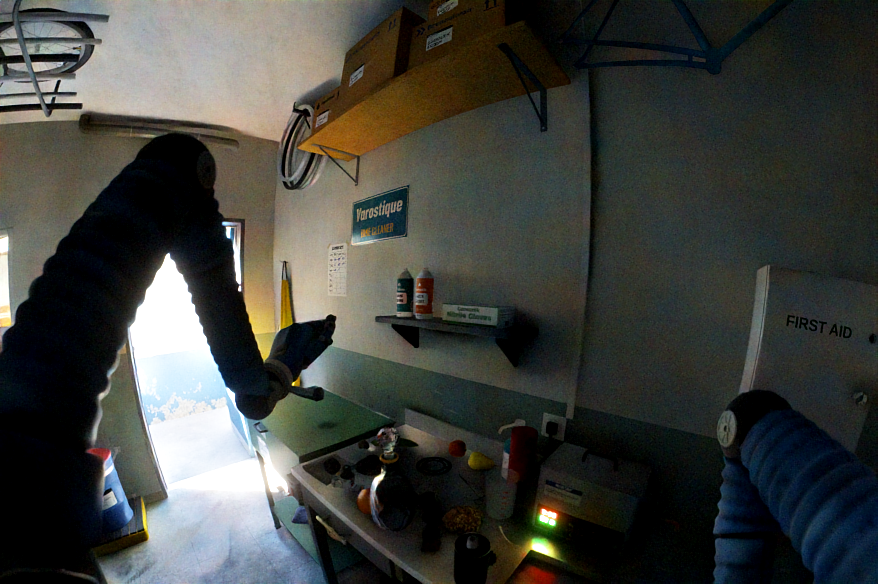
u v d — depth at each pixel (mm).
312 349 694
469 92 887
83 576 80
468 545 615
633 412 887
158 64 749
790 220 522
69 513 98
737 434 303
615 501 674
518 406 1132
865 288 358
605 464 782
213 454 2524
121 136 1075
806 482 178
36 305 100
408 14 744
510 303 1082
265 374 515
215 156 1672
